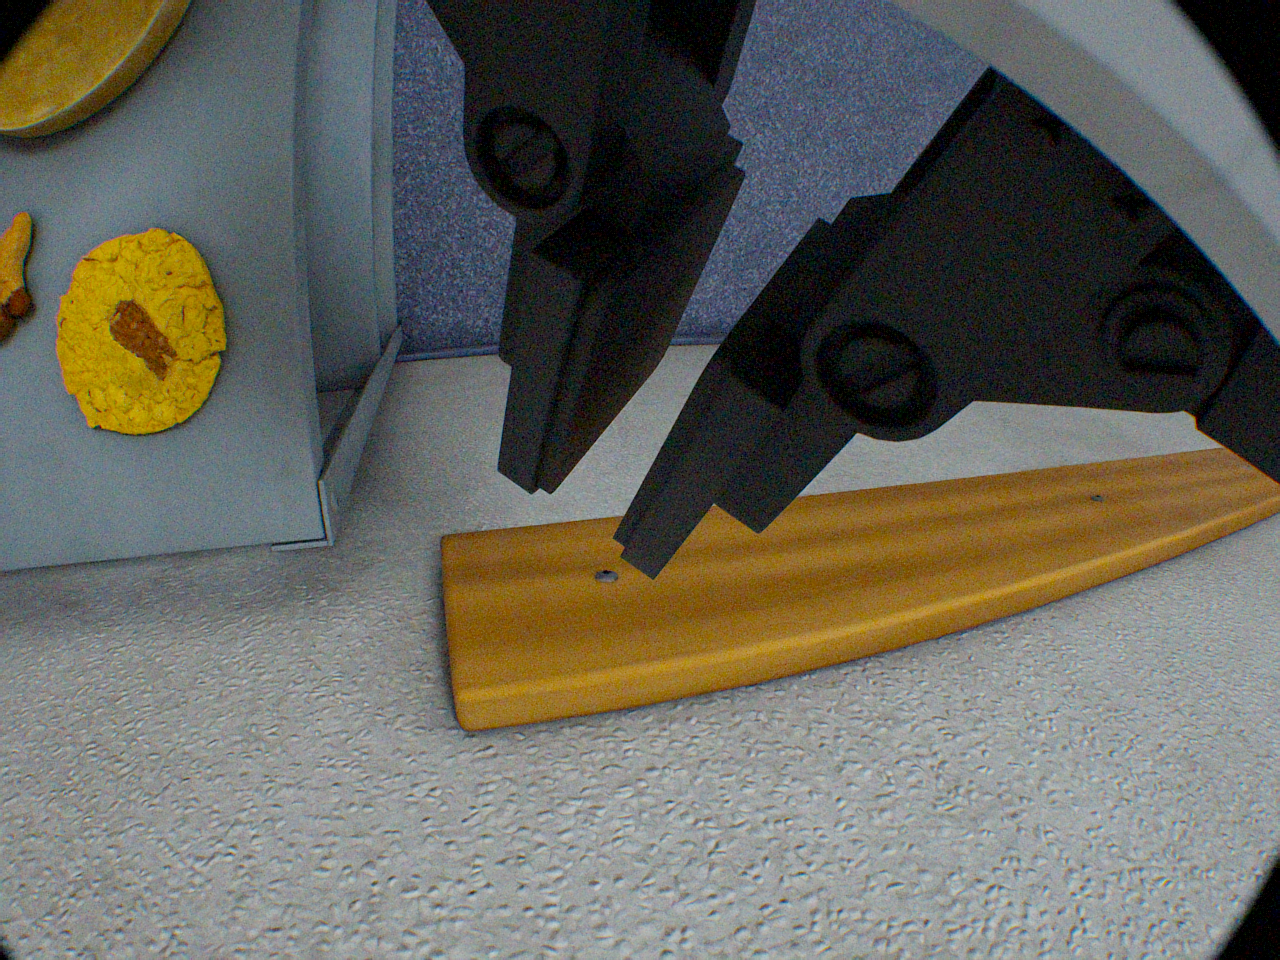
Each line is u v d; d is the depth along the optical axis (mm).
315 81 522
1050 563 288
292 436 272
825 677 247
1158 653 233
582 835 177
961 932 130
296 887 149
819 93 1098
